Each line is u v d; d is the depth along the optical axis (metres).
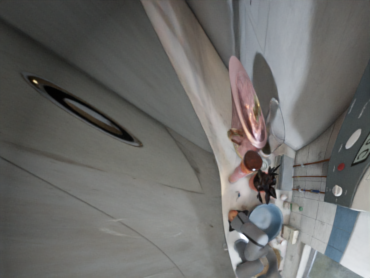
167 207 0.895
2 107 0.709
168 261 1.049
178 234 0.991
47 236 0.819
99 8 0.472
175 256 1.056
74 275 0.905
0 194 0.756
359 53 0.364
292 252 0.992
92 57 0.629
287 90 0.395
